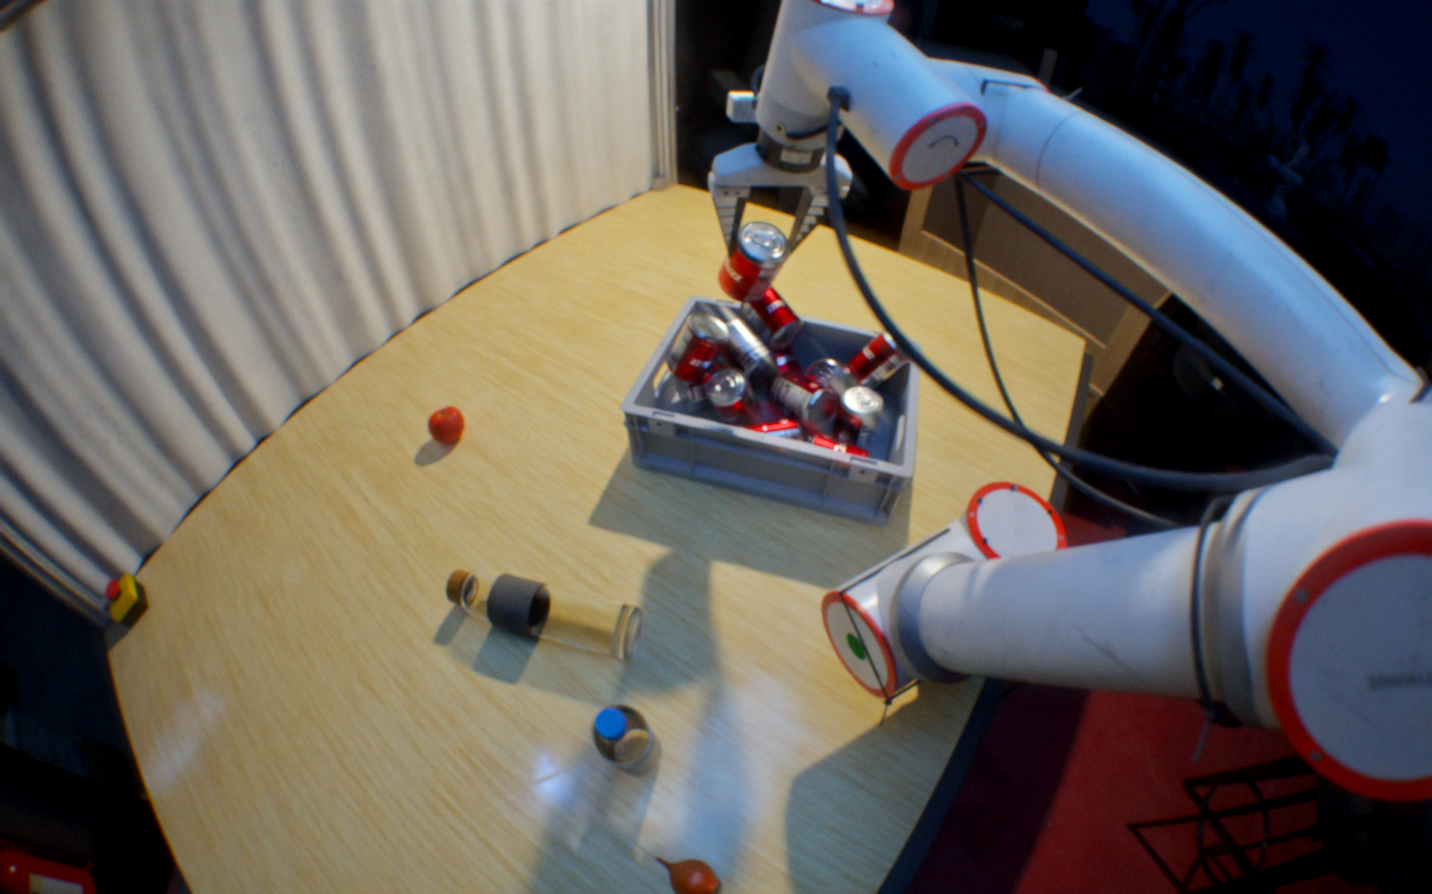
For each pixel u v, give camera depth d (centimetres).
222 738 47.2
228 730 48.1
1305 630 11.2
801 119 35.4
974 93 26.6
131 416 52.0
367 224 79.6
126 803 69.7
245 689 52.2
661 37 107.5
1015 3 227.3
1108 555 24.5
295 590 62.6
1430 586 6.5
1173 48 583.8
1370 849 37.1
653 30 107.2
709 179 45.4
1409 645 7.2
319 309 80.3
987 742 131.0
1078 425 90.1
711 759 54.7
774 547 71.6
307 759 48.6
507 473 77.4
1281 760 81.0
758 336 79.5
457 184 93.0
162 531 63.4
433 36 66.4
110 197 32.9
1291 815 101.6
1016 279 200.8
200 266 54.0
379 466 77.3
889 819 50.7
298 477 75.2
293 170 60.5
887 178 377.9
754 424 75.7
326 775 48.0
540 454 79.8
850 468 66.2
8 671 83.5
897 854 48.3
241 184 53.1
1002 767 126.4
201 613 57.7
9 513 30.2
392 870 42.8
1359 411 15.0
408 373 91.5
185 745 44.9
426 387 88.9
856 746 55.9
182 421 62.2
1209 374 115.0
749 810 51.4
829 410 77.2
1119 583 22.4
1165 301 124.2
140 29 21.2
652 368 74.5
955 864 110.8
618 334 98.4
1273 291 18.0
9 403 27.3
